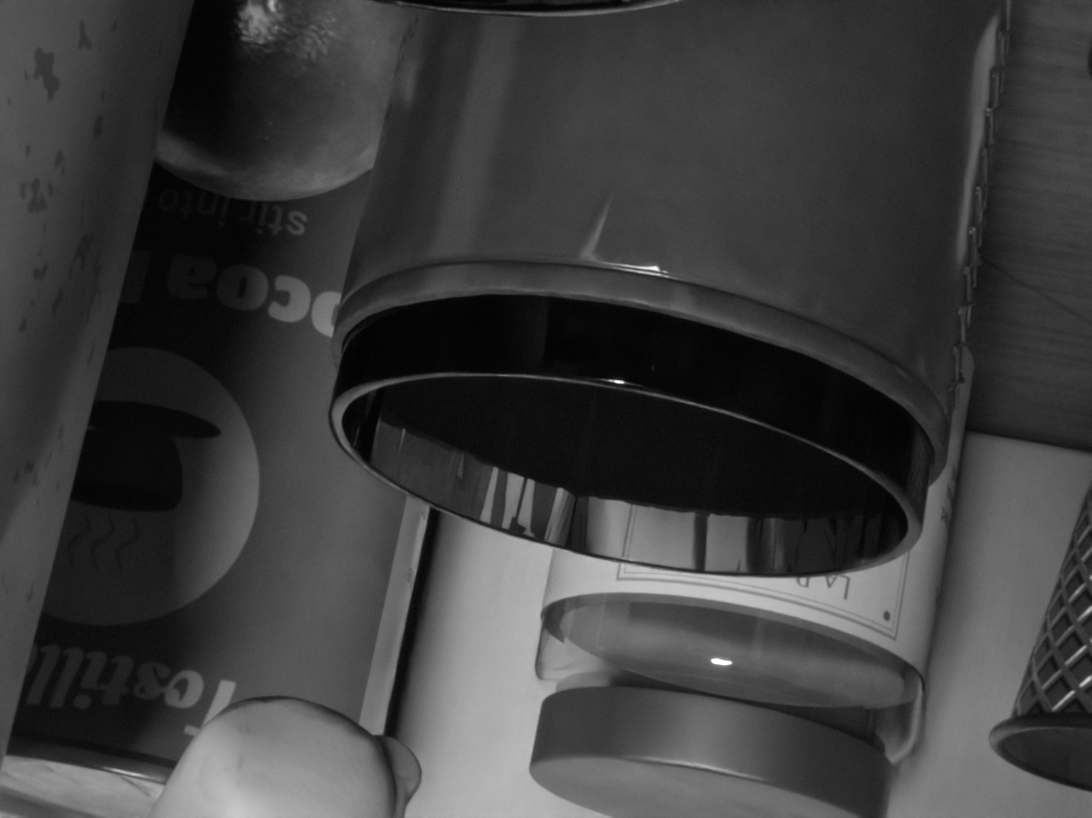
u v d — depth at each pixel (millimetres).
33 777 559
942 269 386
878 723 623
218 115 421
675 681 582
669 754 514
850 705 571
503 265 368
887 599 528
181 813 157
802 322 366
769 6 375
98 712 514
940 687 625
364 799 159
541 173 370
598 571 531
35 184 309
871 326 372
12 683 329
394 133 395
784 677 564
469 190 375
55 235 315
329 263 545
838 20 378
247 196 439
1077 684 413
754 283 364
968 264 398
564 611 548
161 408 532
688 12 374
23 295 309
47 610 523
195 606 521
